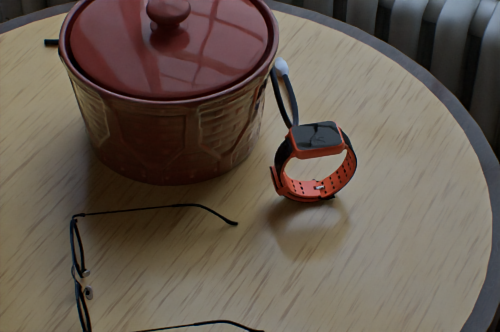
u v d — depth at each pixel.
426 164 1.080
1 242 1.001
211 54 1.006
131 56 1.002
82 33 1.032
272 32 1.045
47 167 1.071
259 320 0.942
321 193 1.042
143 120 0.987
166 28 1.022
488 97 1.471
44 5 1.814
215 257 0.992
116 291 0.963
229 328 0.936
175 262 0.987
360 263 0.989
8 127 1.110
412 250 1.001
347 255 0.995
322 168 1.074
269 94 1.151
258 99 1.030
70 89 1.153
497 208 1.040
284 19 1.243
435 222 1.025
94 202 1.038
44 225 1.017
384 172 1.071
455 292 0.967
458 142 1.103
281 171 1.006
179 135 1.002
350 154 1.020
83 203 1.037
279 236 1.011
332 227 1.019
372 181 1.062
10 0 1.888
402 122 1.123
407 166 1.078
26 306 0.950
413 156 1.088
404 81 1.169
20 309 0.947
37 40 1.211
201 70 0.992
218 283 0.970
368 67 1.185
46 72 1.172
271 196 1.047
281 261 0.989
